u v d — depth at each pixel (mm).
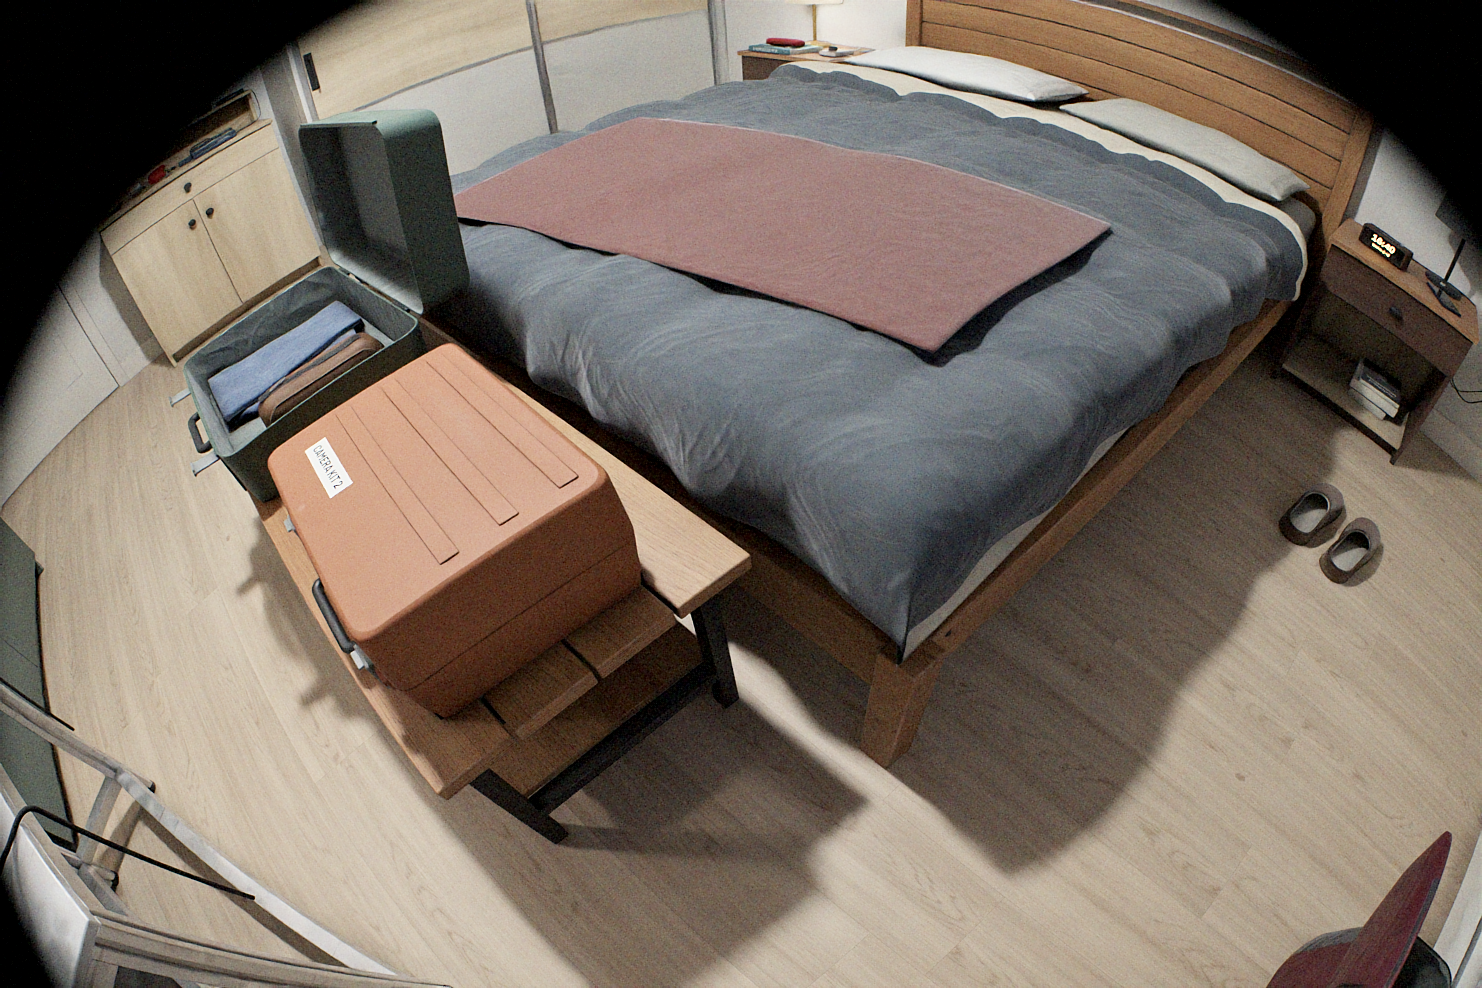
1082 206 1119
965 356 824
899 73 1629
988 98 1458
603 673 788
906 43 1884
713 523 1020
